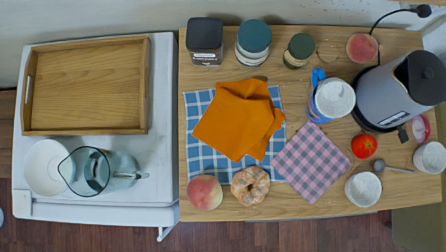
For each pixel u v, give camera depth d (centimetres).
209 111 72.6
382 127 68.5
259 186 67.2
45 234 149.8
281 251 148.1
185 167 70.8
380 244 147.6
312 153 70.5
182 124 72.5
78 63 76.6
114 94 75.0
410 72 51.6
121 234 150.1
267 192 69.7
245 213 69.0
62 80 75.9
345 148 71.2
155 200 71.6
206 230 150.4
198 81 74.2
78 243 149.2
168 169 72.8
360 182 68.5
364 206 62.3
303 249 148.1
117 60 76.5
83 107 74.6
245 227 150.5
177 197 78.7
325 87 63.0
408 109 54.9
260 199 67.1
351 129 71.9
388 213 150.3
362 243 147.9
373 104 63.1
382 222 149.6
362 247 147.6
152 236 150.0
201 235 150.0
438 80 50.8
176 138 81.0
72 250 148.5
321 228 149.8
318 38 75.8
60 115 74.3
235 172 70.3
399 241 124.6
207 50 63.8
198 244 149.2
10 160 111.1
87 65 76.4
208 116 72.5
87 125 73.8
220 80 74.2
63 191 65.3
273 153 71.0
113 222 71.1
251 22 63.3
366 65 74.6
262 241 149.2
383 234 148.4
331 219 150.5
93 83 75.6
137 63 76.3
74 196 71.7
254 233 149.9
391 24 78.0
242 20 78.0
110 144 73.9
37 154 69.8
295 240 149.0
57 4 63.1
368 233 148.8
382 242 147.7
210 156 71.1
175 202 81.7
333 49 75.3
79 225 150.8
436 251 96.6
